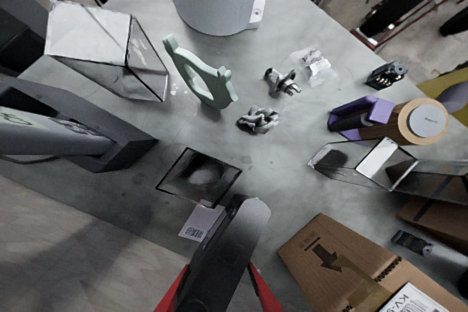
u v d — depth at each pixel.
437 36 1.291
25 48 0.743
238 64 0.193
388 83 0.205
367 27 1.024
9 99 0.123
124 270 0.143
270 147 0.205
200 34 0.186
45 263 0.117
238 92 0.195
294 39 0.202
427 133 0.169
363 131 0.208
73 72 0.170
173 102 0.185
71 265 0.125
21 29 0.519
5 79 0.116
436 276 0.254
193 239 0.195
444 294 0.127
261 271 0.212
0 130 0.064
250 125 0.169
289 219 0.213
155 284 0.146
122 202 0.183
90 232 0.161
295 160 0.210
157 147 0.185
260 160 0.204
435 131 0.170
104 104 0.175
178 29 0.182
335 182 0.220
